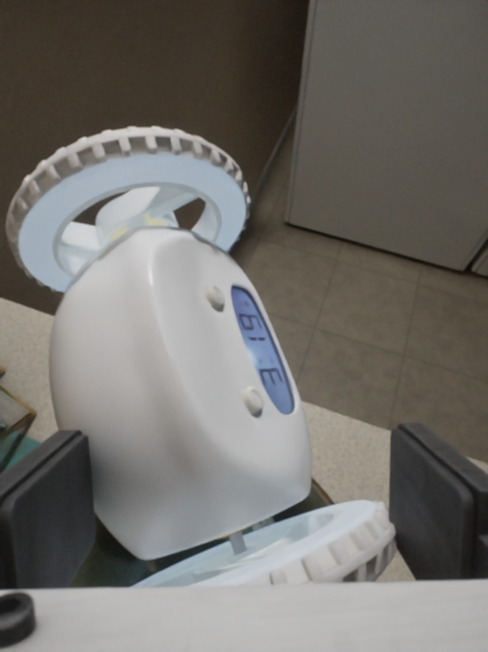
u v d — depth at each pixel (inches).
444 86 41.23
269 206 67.80
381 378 53.73
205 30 34.83
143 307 4.16
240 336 5.21
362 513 4.14
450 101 42.20
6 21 17.60
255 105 54.00
